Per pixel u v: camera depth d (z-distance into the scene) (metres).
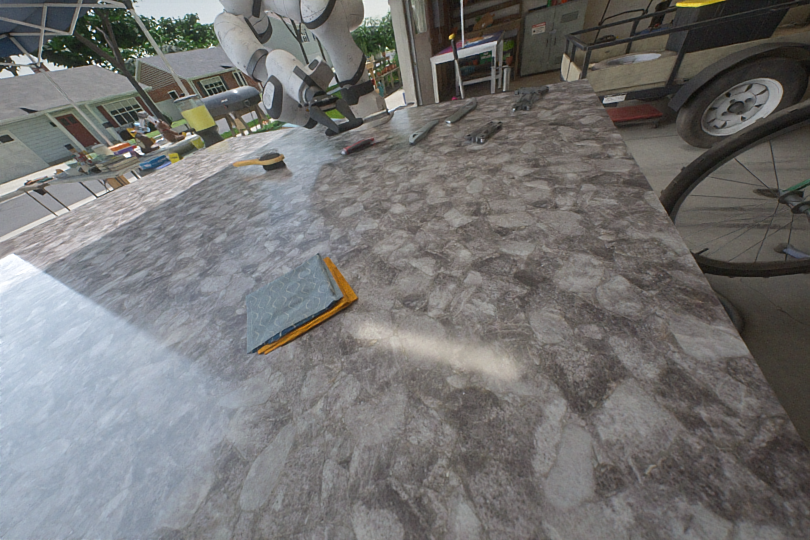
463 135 0.654
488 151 0.544
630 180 0.359
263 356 0.275
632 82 1.791
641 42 2.353
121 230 0.706
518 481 0.159
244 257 0.442
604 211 0.323
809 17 1.979
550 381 0.195
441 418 0.193
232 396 0.247
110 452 0.233
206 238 0.538
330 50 0.798
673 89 1.754
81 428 0.259
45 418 0.279
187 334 0.328
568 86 0.769
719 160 0.754
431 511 0.157
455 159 0.552
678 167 1.716
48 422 0.274
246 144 1.280
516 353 0.217
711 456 0.148
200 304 0.370
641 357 0.194
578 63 2.586
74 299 0.468
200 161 1.217
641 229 0.288
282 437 0.209
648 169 1.775
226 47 0.770
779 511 0.129
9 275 0.640
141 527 0.185
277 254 0.425
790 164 1.499
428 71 3.981
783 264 0.889
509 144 0.546
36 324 0.432
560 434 0.171
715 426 0.157
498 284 0.275
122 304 0.418
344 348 0.259
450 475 0.168
